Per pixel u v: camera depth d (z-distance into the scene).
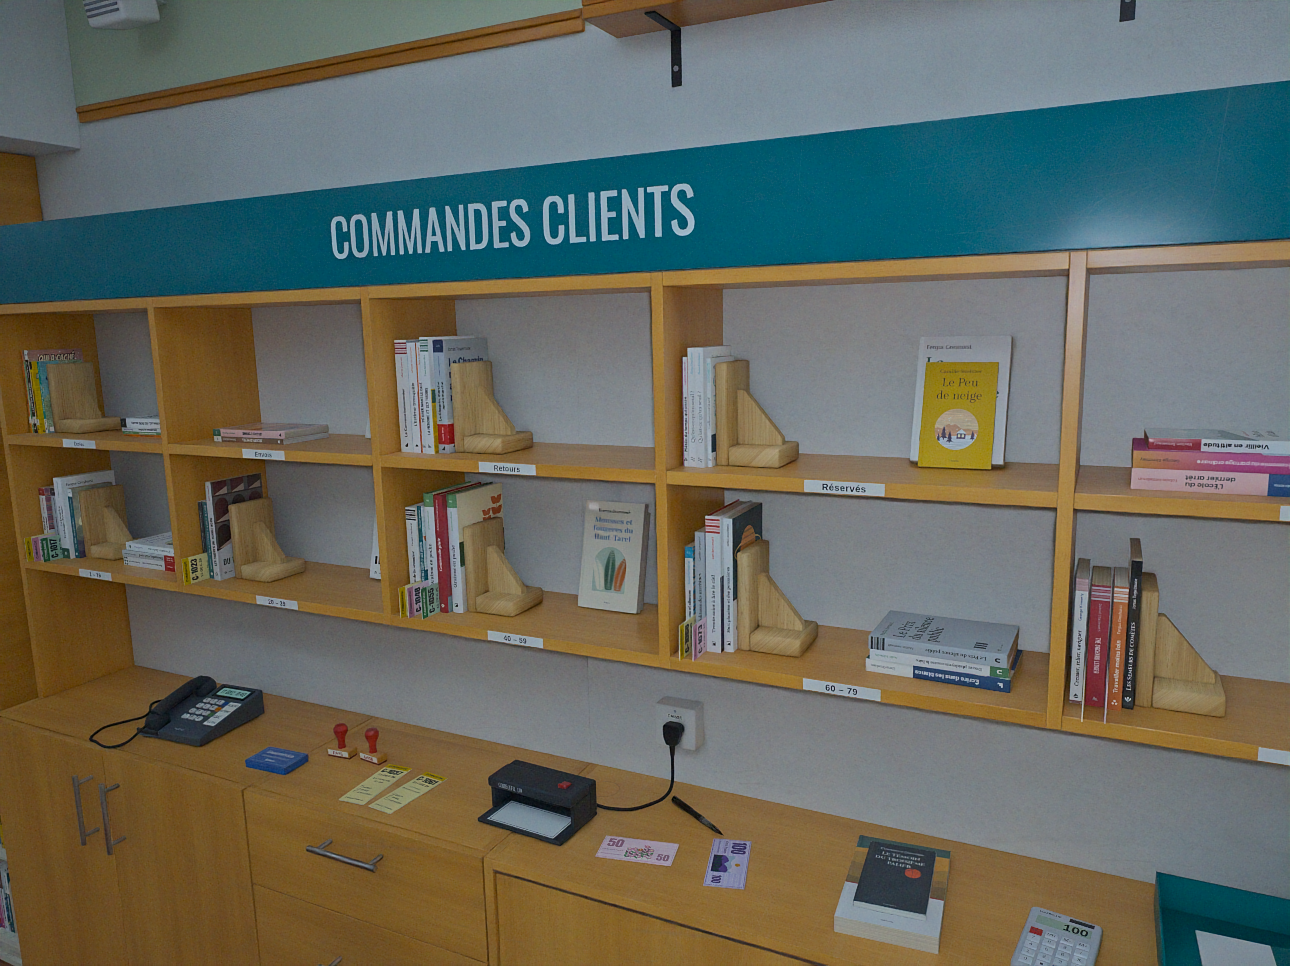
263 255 1.819
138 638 2.612
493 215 1.572
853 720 1.707
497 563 1.838
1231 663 1.421
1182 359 1.387
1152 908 1.459
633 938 1.532
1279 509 1.144
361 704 2.263
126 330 2.429
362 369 2.094
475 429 1.805
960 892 1.511
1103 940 1.388
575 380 1.854
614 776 1.925
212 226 1.868
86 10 2.098
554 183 1.511
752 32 1.605
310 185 2.095
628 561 1.798
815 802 1.767
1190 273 1.365
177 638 2.535
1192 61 1.335
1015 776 1.593
